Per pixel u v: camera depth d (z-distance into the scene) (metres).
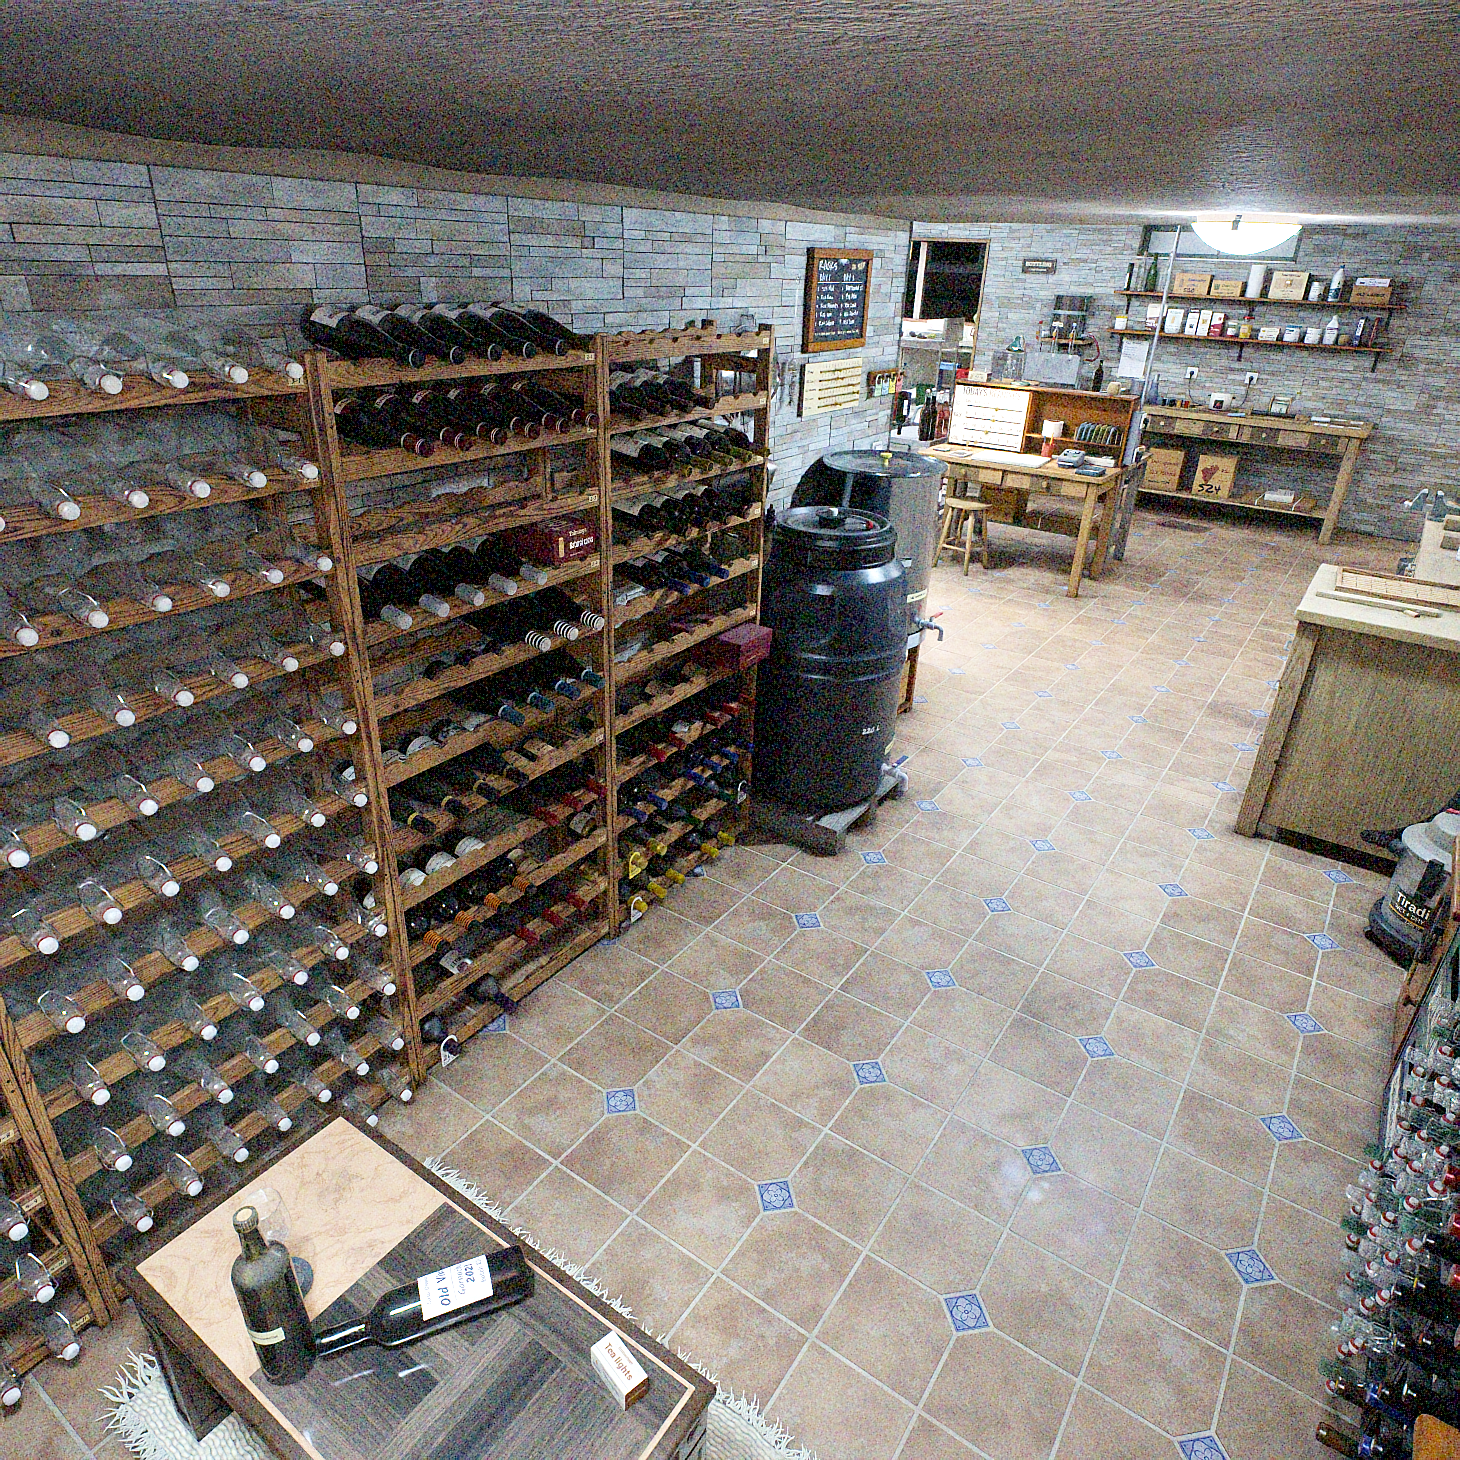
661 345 2.369
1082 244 8.339
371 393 1.985
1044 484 5.931
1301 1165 2.284
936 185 2.097
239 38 0.830
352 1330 1.398
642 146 1.597
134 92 1.141
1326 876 3.388
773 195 2.535
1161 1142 2.330
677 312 2.783
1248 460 8.195
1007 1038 2.622
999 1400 1.787
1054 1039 2.626
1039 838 3.541
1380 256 7.246
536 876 2.550
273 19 0.739
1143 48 0.689
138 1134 1.791
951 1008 2.719
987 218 3.506
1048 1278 2.006
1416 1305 1.509
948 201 2.714
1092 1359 1.861
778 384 3.147
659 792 2.942
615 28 0.741
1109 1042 2.623
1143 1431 1.749
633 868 2.900
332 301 1.924
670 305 2.755
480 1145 2.250
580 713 2.929
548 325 2.138
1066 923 3.090
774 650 3.208
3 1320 1.852
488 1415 1.351
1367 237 7.251
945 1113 2.384
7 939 1.507
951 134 1.280
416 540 1.932
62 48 0.896
